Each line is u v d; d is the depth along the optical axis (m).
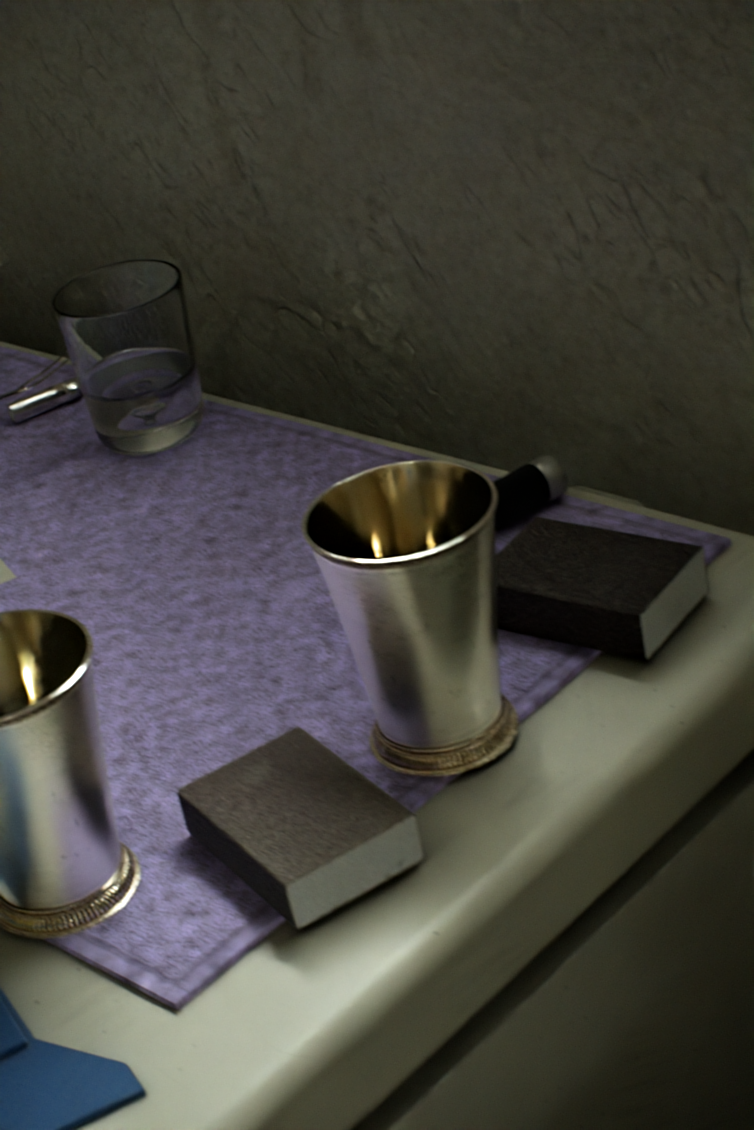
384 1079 0.941
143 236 1.591
